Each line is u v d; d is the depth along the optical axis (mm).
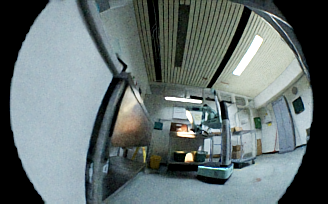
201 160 1635
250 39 996
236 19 790
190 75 2641
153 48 2086
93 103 288
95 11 130
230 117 2494
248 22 687
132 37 1406
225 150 990
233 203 260
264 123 1975
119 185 409
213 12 882
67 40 111
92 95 278
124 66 767
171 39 1679
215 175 851
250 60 1456
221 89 2909
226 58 1855
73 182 126
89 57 222
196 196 547
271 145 1332
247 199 211
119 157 1233
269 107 1787
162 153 2163
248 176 634
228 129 1110
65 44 110
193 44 1702
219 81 2574
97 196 176
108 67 346
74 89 190
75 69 178
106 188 315
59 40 85
